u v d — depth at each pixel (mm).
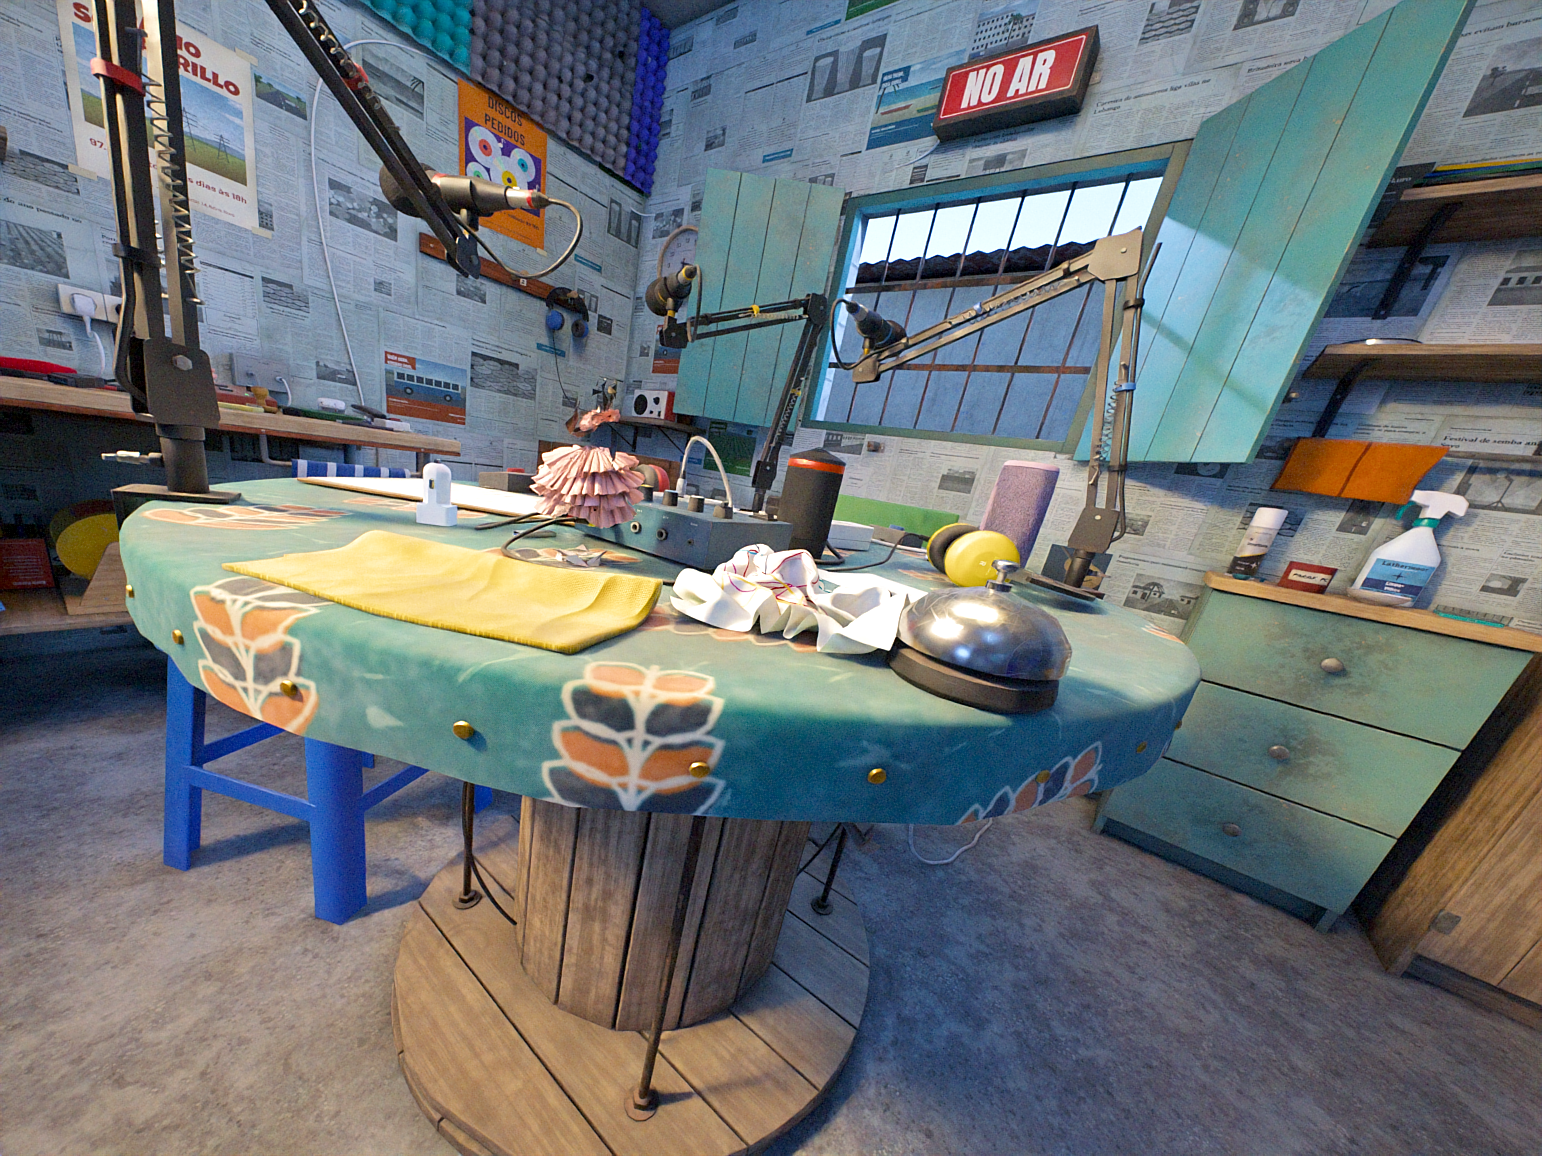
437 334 1819
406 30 1483
